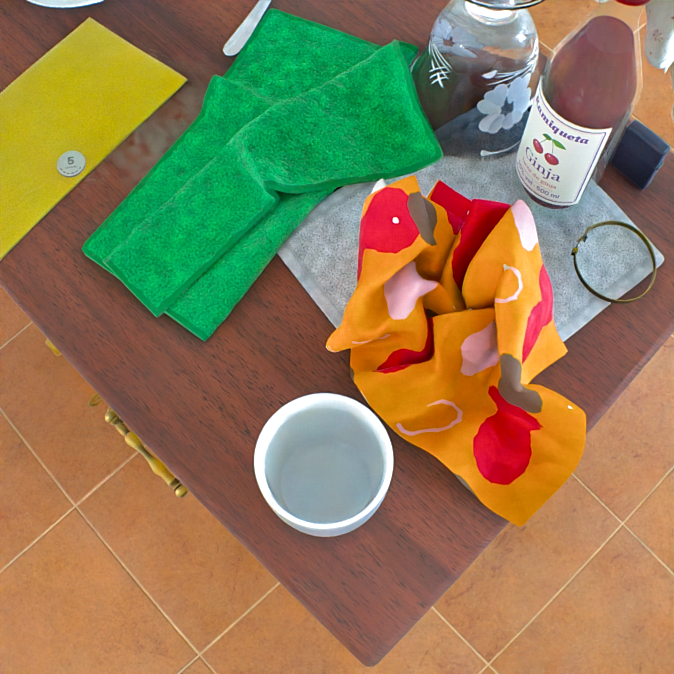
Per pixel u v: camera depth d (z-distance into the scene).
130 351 0.643
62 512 1.444
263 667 1.353
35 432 1.494
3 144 0.708
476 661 1.355
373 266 0.586
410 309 0.585
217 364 0.639
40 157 0.703
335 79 0.713
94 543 1.425
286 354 0.642
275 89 0.722
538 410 0.567
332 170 0.678
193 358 0.641
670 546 1.418
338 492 0.597
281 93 0.721
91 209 0.687
